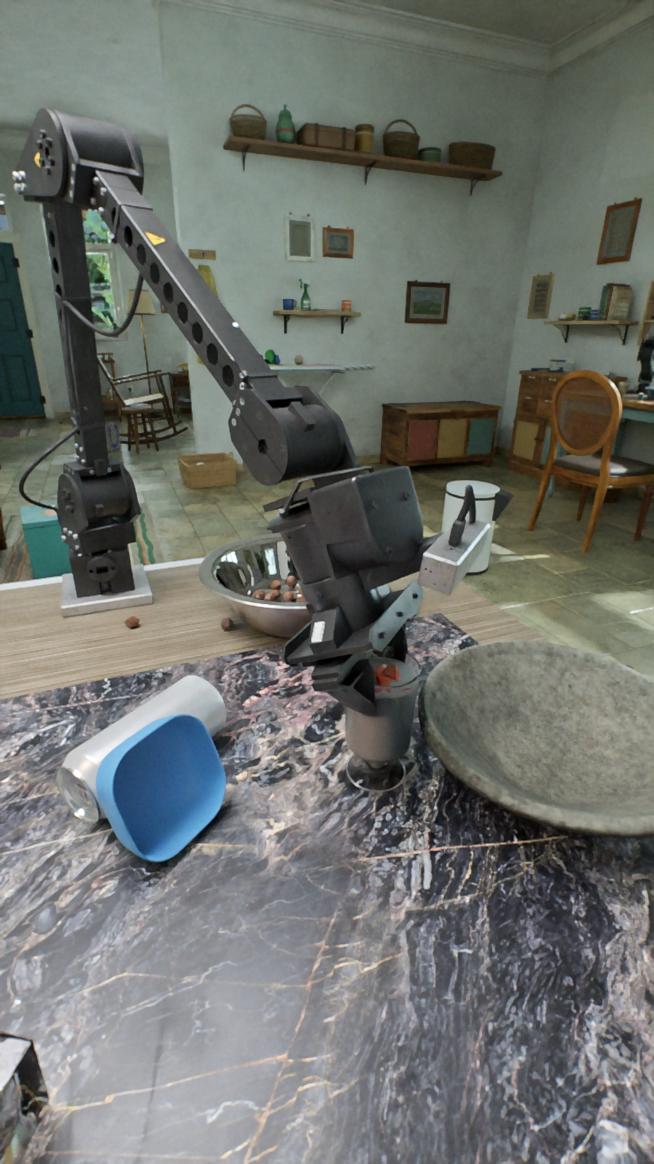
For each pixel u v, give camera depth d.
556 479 4.541
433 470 4.985
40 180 0.565
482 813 0.491
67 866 0.438
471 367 5.238
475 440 4.946
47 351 7.278
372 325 4.743
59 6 3.804
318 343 4.639
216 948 0.381
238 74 3.744
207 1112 0.301
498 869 0.440
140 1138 0.291
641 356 3.374
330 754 0.557
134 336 7.570
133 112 5.655
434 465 5.172
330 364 4.504
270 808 0.493
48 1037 0.332
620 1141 0.293
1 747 0.561
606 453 2.954
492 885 0.427
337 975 0.366
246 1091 0.310
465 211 4.646
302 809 0.493
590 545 3.264
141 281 0.578
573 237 4.473
